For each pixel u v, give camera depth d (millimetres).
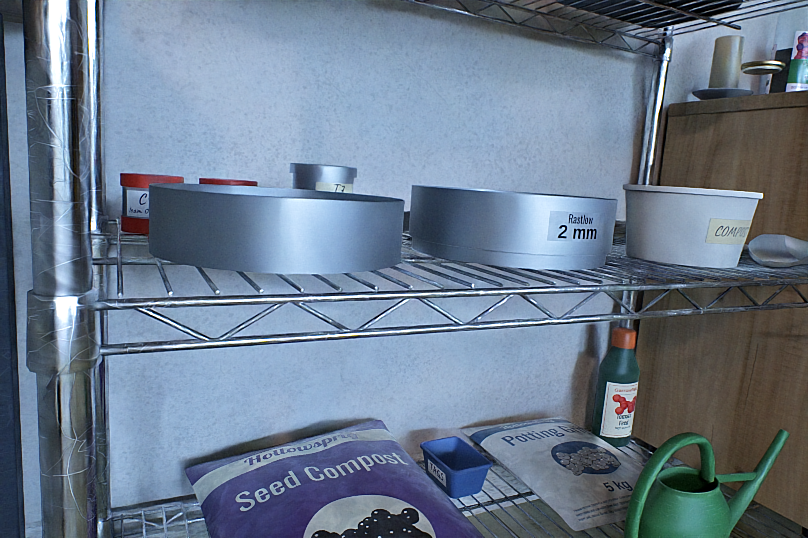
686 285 485
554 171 991
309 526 586
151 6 676
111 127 680
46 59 251
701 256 579
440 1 840
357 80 805
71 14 253
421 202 526
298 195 563
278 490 647
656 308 1092
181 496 796
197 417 787
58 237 264
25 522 713
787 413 880
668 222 583
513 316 1006
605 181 1048
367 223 403
